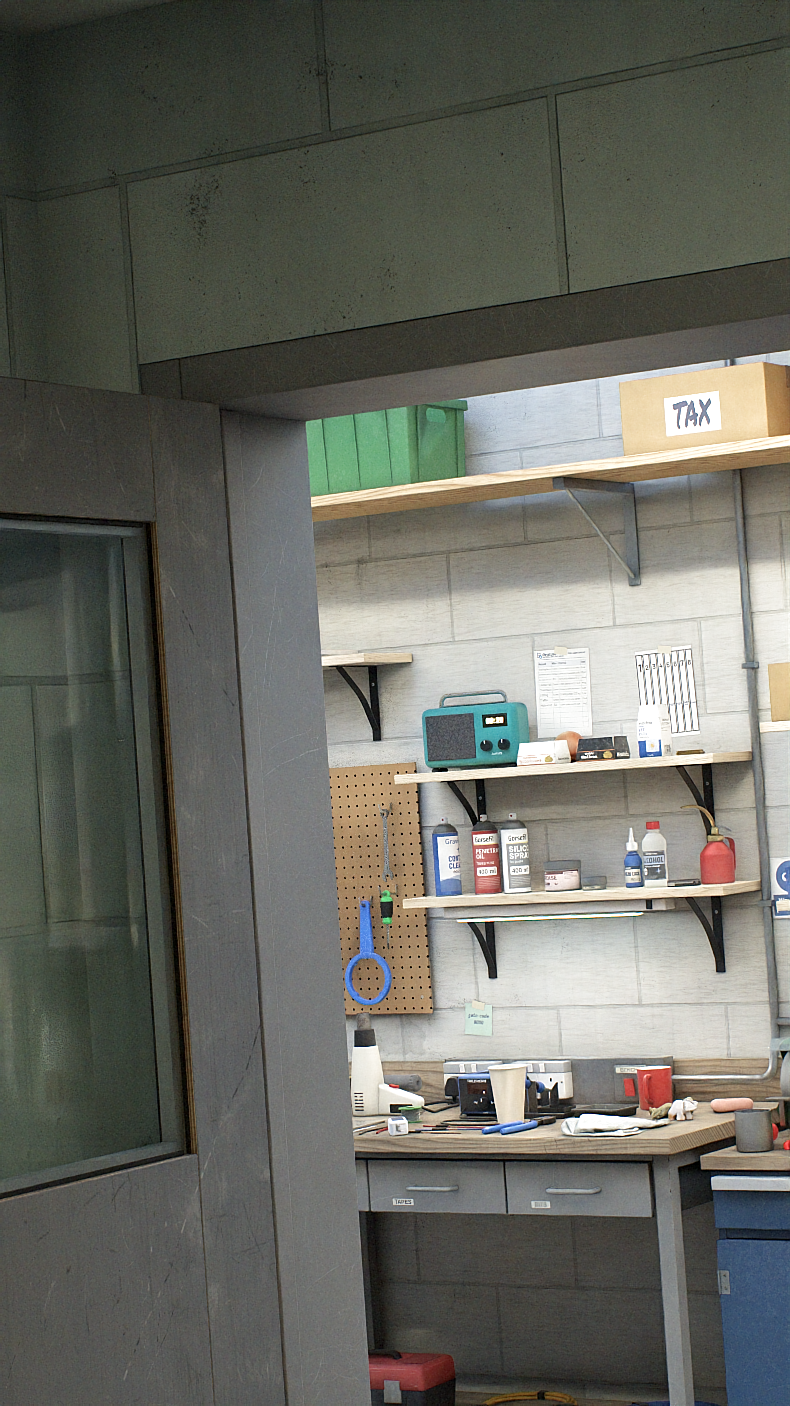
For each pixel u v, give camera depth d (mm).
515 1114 6934
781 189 2433
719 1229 6577
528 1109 7245
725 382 6736
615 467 6860
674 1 2482
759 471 7075
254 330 2712
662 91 2489
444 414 7455
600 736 7313
